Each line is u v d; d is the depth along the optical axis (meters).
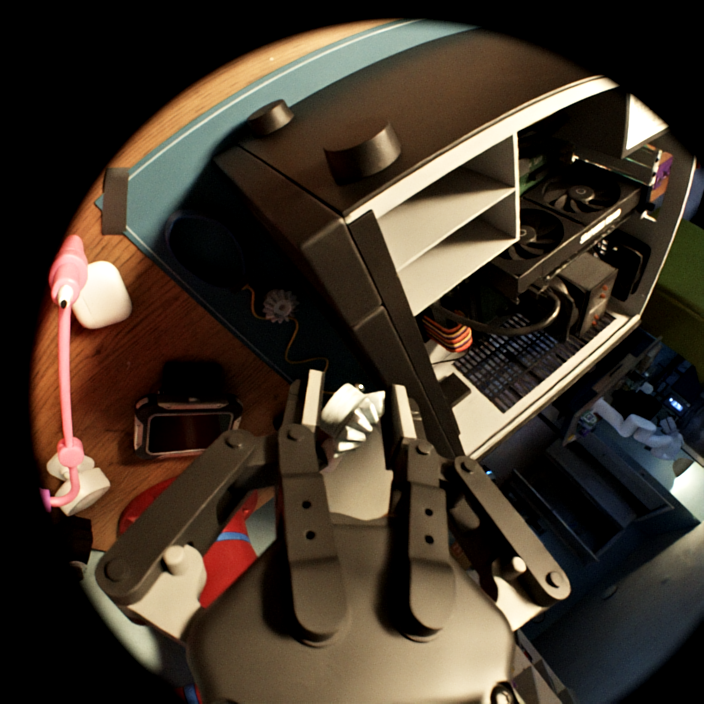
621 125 0.203
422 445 0.126
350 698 0.061
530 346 0.526
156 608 0.066
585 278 0.385
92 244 0.211
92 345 0.259
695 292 2.056
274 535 0.979
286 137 0.188
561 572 0.101
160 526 0.075
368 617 0.076
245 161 0.188
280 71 0.206
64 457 0.210
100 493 0.318
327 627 0.064
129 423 0.330
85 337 0.251
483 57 0.177
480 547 0.116
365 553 0.089
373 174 0.129
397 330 0.180
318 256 0.126
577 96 0.146
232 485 0.106
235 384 0.383
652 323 2.510
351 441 0.144
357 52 0.222
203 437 0.357
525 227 0.345
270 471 0.109
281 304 0.327
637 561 4.734
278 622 0.069
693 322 2.131
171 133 0.197
